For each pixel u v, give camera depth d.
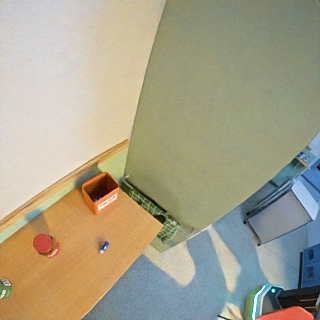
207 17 0.321
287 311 0.612
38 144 0.352
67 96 0.346
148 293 1.118
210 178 0.612
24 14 0.145
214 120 0.484
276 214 1.511
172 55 0.444
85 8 0.219
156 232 0.608
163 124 0.615
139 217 0.633
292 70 0.277
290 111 0.329
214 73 0.405
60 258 0.426
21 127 0.281
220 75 0.398
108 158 0.701
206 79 0.428
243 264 1.513
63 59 0.270
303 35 0.217
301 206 1.242
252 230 1.888
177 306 1.084
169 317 0.999
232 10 0.277
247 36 0.297
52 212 0.522
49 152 0.403
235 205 0.600
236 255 1.580
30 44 0.191
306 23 0.197
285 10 0.208
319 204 2.255
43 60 0.234
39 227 0.465
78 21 0.231
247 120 0.419
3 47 0.154
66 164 0.500
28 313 0.265
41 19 0.174
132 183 0.993
